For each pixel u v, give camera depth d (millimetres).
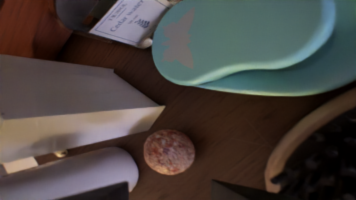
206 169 144
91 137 119
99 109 110
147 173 169
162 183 162
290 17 79
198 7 108
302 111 116
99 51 193
